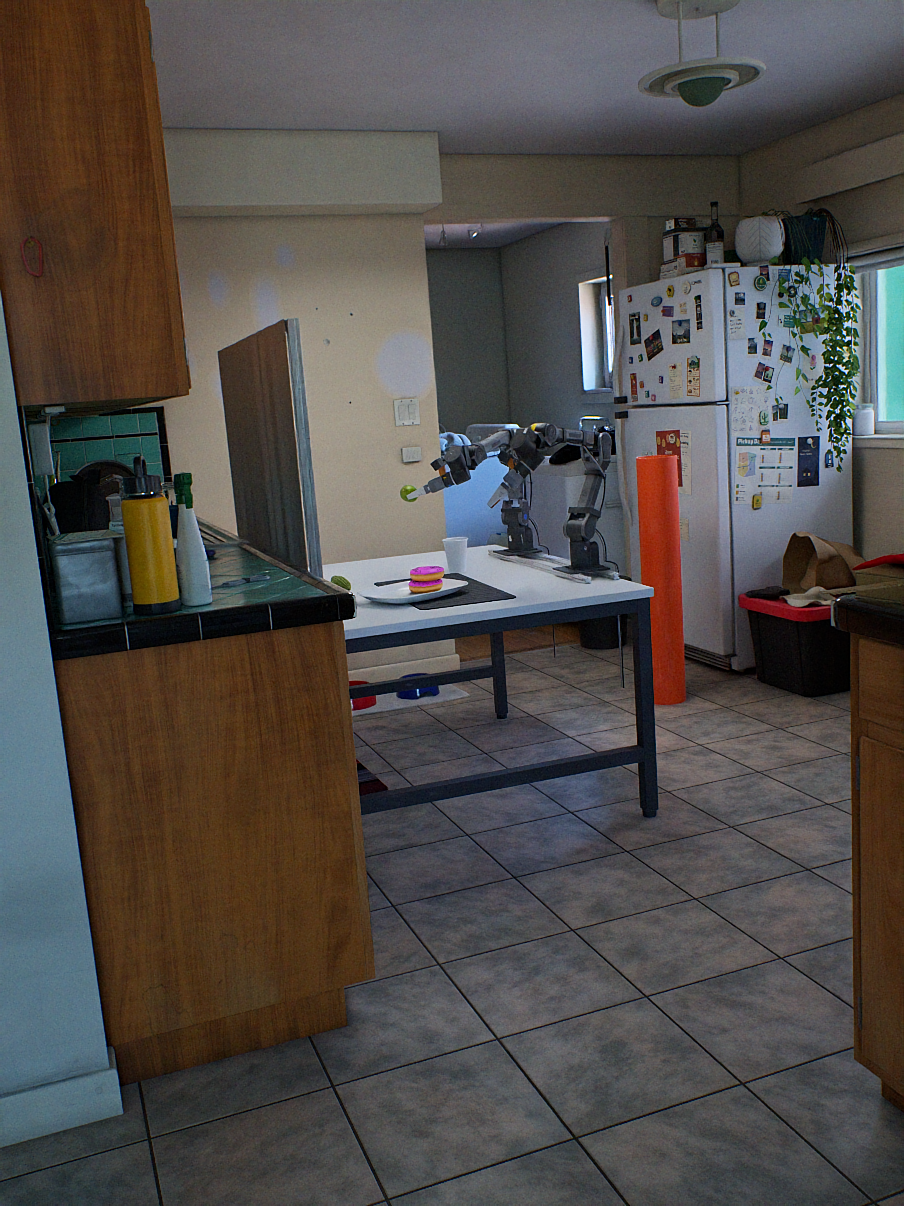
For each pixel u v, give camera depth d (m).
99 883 2.138
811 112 4.735
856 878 1.903
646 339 5.085
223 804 2.203
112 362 2.014
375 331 4.864
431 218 5.026
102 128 1.954
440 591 3.291
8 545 1.920
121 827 2.138
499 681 4.499
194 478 4.679
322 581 2.391
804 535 4.661
